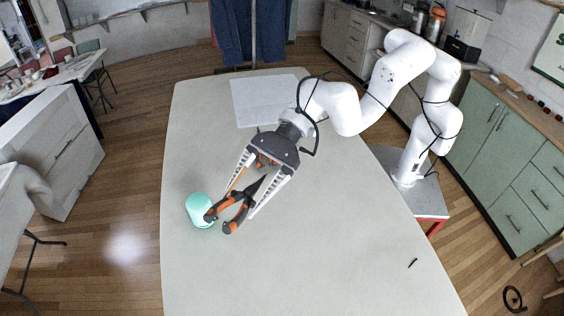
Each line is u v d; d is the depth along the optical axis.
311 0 3.769
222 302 0.503
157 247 1.324
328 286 0.541
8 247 0.613
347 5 2.702
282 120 0.536
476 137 1.457
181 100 1.107
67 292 0.994
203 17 3.530
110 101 2.545
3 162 0.875
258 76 1.287
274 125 0.976
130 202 1.539
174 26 3.476
